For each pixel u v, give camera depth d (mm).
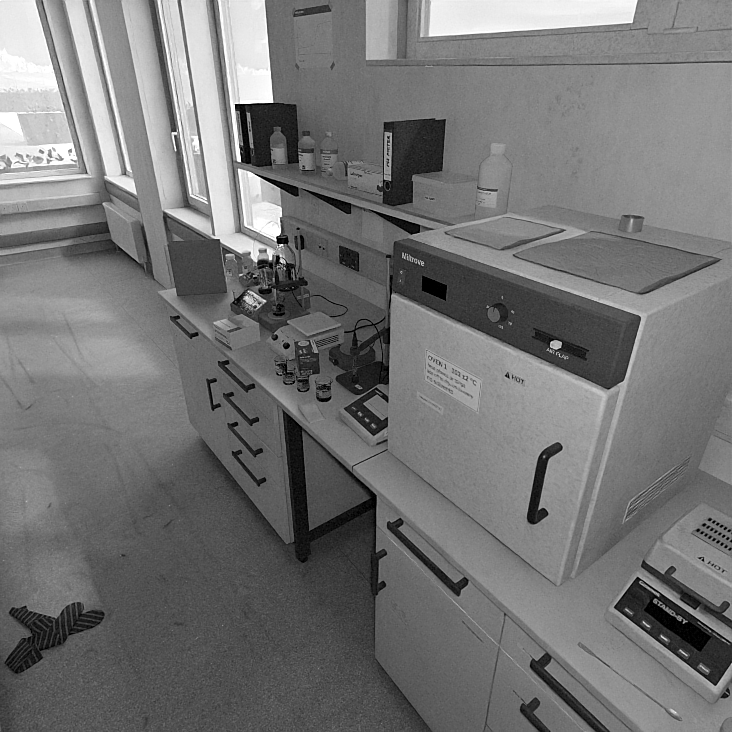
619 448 976
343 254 2432
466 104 1722
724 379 1194
